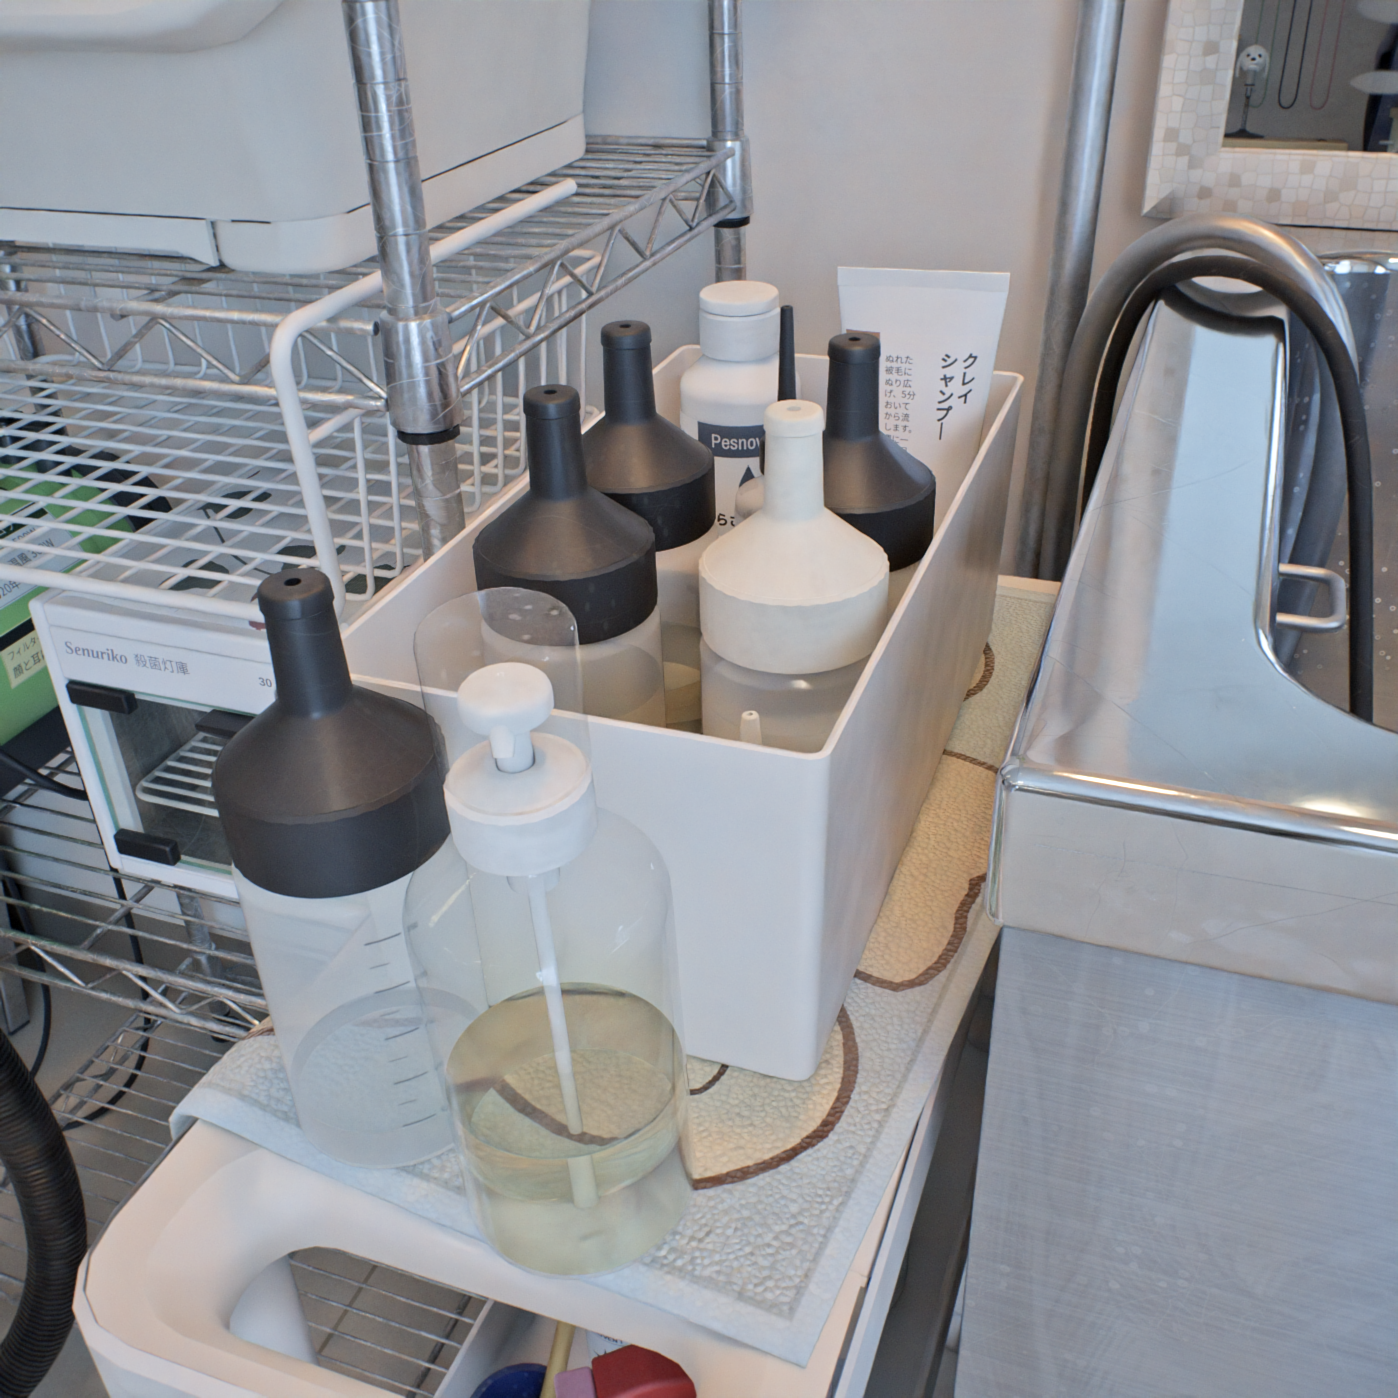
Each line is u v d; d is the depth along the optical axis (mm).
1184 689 349
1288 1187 361
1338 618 525
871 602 438
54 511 943
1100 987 349
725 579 437
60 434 947
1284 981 324
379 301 551
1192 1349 404
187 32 472
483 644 480
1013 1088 376
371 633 443
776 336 606
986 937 492
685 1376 527
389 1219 412
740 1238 389
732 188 812
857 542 443
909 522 490
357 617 602
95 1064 1416
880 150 835
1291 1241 370
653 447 509
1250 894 315
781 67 831
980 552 581
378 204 501
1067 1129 377
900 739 474
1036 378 815
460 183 669
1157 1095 360
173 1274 392
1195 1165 368
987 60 790
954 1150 792
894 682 442
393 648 457
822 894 396
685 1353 382
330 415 814
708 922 411
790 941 404
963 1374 446
